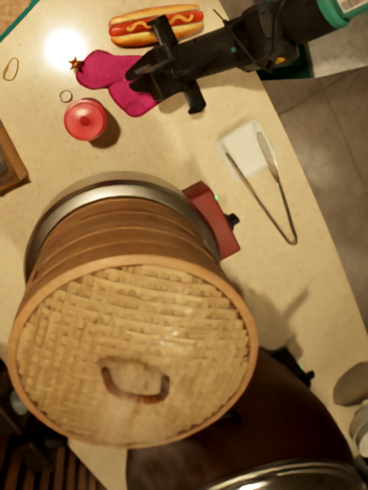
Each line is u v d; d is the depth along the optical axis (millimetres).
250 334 334
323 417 391
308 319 617
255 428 369
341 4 368
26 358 333
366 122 1504
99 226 427
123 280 335
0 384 521
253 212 624
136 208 481
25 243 623
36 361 330
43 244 524
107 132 629
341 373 612
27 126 629
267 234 622
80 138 458
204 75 513
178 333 326
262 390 435
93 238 399
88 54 630
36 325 334
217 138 628
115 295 331
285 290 619
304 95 1508
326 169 1498
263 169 626
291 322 617
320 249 621
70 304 333
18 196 625
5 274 621
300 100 1507
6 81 631
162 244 369
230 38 467
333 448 338
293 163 626
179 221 482
